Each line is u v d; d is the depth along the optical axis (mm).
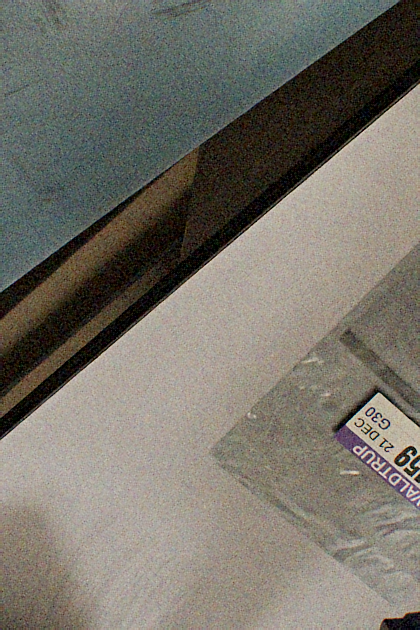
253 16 169
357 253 604
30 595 681
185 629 685
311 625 681
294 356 624
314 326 618
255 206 615
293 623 681
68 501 658
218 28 170
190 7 169
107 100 174
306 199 595
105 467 650
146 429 641
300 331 619
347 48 846
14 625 688
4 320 1200
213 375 629
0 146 177
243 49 171
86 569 673
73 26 170
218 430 640
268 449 643
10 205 180
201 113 176
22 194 179
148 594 677
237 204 739
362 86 734
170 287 617
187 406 636
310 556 665
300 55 173
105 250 1171
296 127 778
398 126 581
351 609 676
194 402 635
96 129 175
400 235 600
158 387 633
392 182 591
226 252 606
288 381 628
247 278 610
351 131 589
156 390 633
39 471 652
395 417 625
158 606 680
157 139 177
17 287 1461
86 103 174
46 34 171
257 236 603
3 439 647
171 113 175
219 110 176
